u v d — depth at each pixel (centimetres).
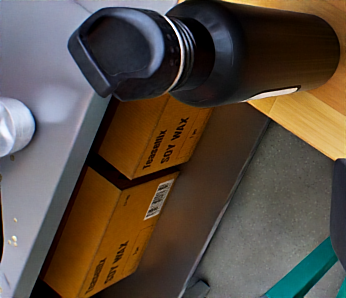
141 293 151.6
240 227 164.1
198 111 130.3
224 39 34.0
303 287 77.7
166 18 30.6
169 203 145.2
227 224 165.6
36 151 67.7
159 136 121.4
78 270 129.4
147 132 118.2
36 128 67.4
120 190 122.5
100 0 61.9
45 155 67.3
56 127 66.2
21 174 69.1
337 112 52.8
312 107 53.7
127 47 29.5
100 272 133.9
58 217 71.1
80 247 128.4
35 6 65.6
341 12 51.7
